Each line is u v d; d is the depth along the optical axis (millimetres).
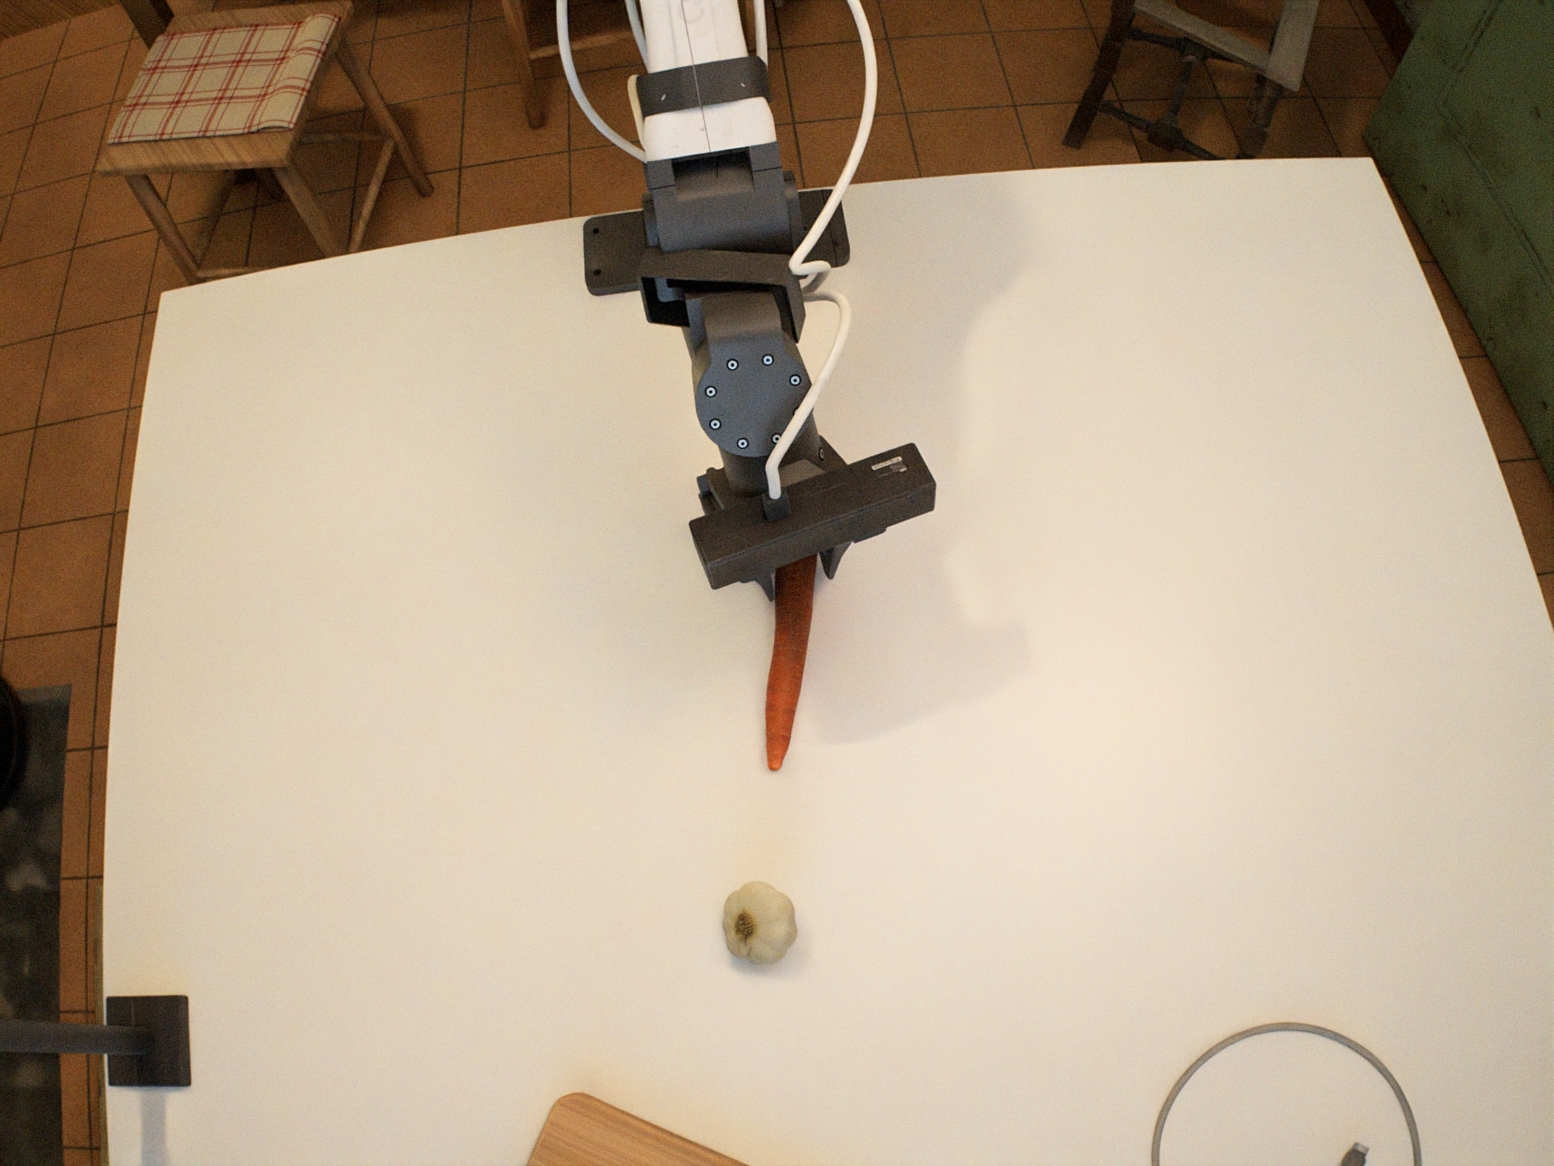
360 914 695
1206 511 777
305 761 731
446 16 2104
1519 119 1512
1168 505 779
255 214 1940
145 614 772
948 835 705
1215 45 1567
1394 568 759
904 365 823
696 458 801
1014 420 805
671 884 699
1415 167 1803
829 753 726
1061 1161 633
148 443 822
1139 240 860
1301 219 867
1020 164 1918
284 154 1411
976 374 819
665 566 773
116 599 1678
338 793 723
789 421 556
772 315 534
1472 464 786
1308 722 723
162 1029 657
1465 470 784
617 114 1984
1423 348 822
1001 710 732
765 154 554
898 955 681
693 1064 661
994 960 678
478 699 744
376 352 842
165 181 1986
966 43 2028
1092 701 733
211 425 825
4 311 1897
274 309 861
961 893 693
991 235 863
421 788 724
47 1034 545
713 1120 648
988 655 745
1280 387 811
